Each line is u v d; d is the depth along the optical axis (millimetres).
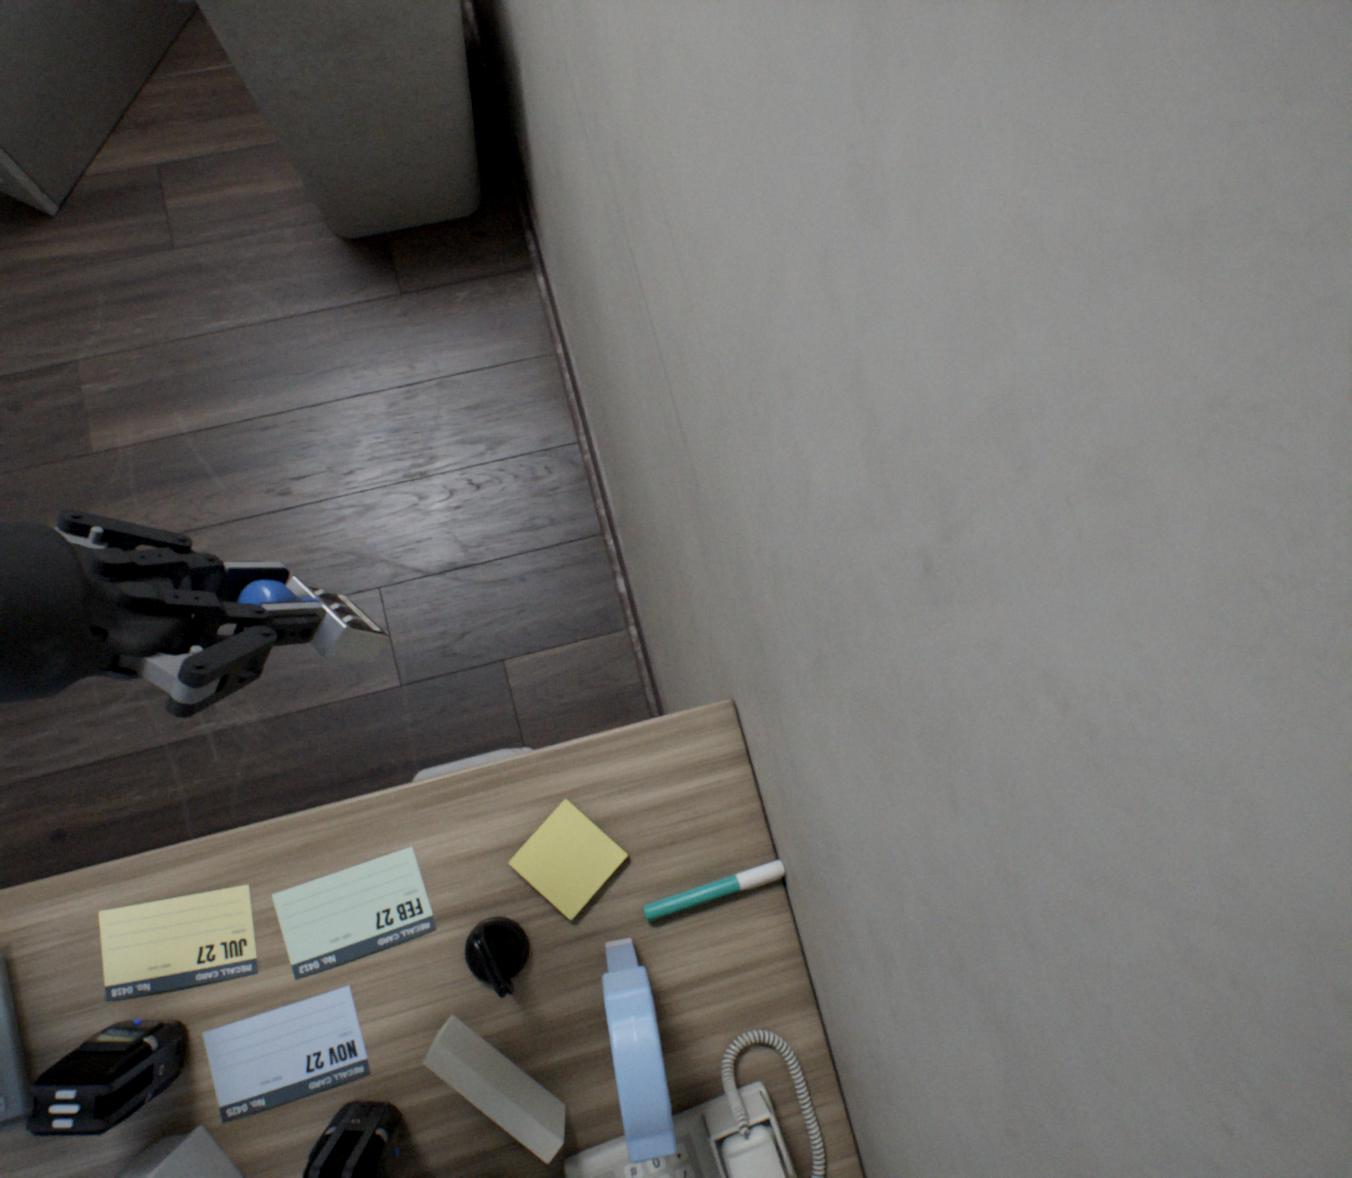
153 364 1629
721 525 723
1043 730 299
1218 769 219
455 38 1288
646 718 1598
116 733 1521
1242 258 176
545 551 1632
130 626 384
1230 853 223
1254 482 187
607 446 1416
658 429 906
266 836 799
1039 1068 369
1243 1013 232
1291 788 198
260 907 788
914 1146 603
